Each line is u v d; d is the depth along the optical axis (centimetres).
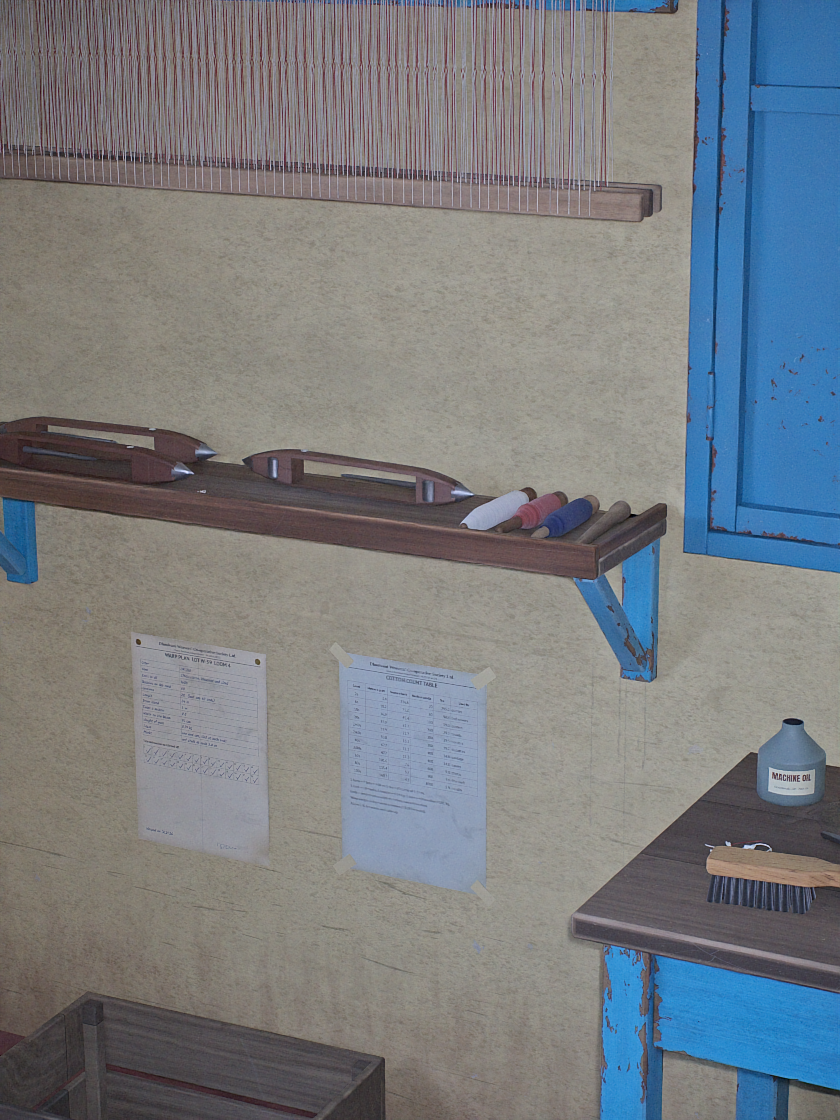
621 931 243.8
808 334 278.2
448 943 320.0
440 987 322.3
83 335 322.6
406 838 318.6
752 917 244.8
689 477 287.3
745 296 279.4
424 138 292.4
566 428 293.3
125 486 299.2
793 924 243.1
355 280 301.6
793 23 270.0
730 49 272.0
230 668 324.9
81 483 302.2
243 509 292.0
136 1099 341.5
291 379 309.4
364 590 312.3
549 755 305.8
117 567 329.6
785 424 282.2
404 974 324.5
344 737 319.2
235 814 330.3
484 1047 321.4
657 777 299.5
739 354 280.5
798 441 282.0
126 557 328.5
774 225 276.8
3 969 357.6
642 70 277.6
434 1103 327.5
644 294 284.3
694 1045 247.9
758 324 280.7
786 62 271.5
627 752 300.5
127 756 336.9
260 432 313.6
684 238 280.3
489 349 295.4
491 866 313.9
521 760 307.8
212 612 324.2
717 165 276.2
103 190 315.4
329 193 286.2
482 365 296.4
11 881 352.5
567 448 293.9
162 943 342.4
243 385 313.0
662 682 295.9
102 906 345.8
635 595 292.1
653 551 289.7
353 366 304.8
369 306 301.6
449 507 295.1
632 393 288.2
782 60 271.6
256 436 314.0
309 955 331.0
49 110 306.0
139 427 315.9
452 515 291.6
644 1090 250.4
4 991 358.6
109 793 340.0
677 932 241.5
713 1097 307.2
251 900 333.2
